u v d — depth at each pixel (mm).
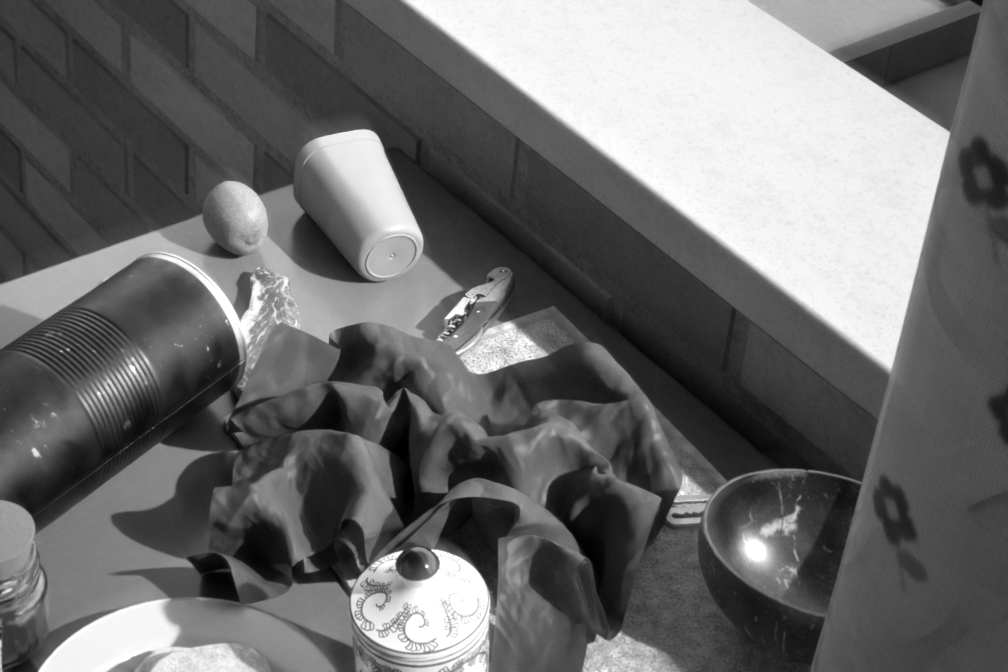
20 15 2259
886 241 1422
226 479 1375
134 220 2173
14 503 1252
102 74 2137
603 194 1496
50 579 1296
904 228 1435
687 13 1643
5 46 2312
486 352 1486
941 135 1529
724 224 1426
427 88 1671
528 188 1599
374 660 1149
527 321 1516
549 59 1577
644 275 1514
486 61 1570
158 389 1333
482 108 1587
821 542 1318
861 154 1503
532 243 1614
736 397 1474
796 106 1547
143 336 1337
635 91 1550
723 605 1252
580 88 1548
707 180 1465
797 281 1380
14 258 2461
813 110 1544
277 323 1483
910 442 607
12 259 2467
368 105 1748
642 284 1519
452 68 1603
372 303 1528
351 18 1732
